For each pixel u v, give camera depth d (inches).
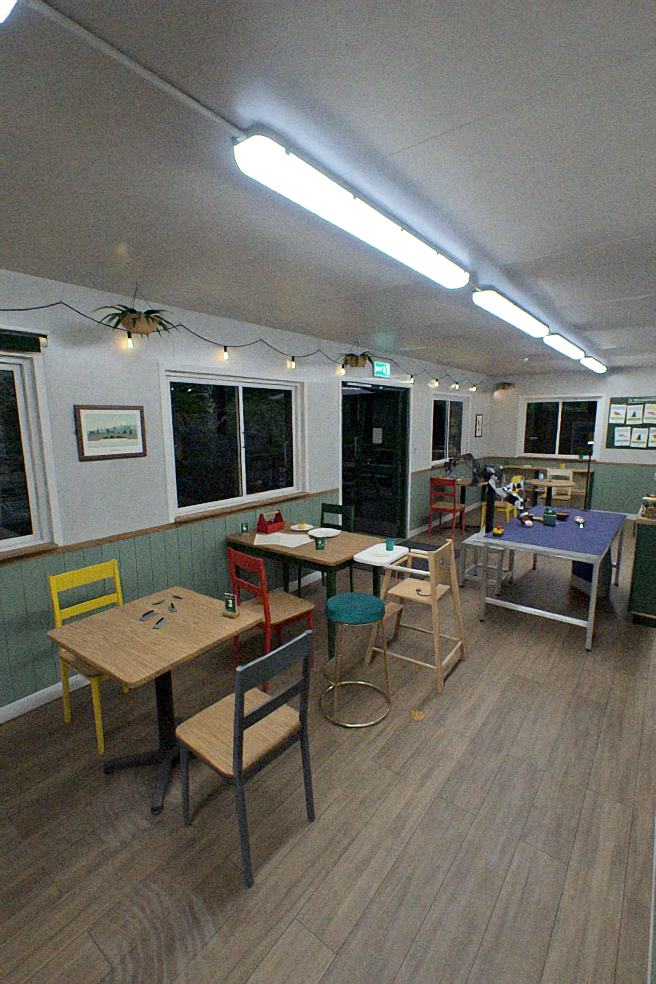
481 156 53.07
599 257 86.91
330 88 42.01
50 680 107.23
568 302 120.99
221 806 78.19
